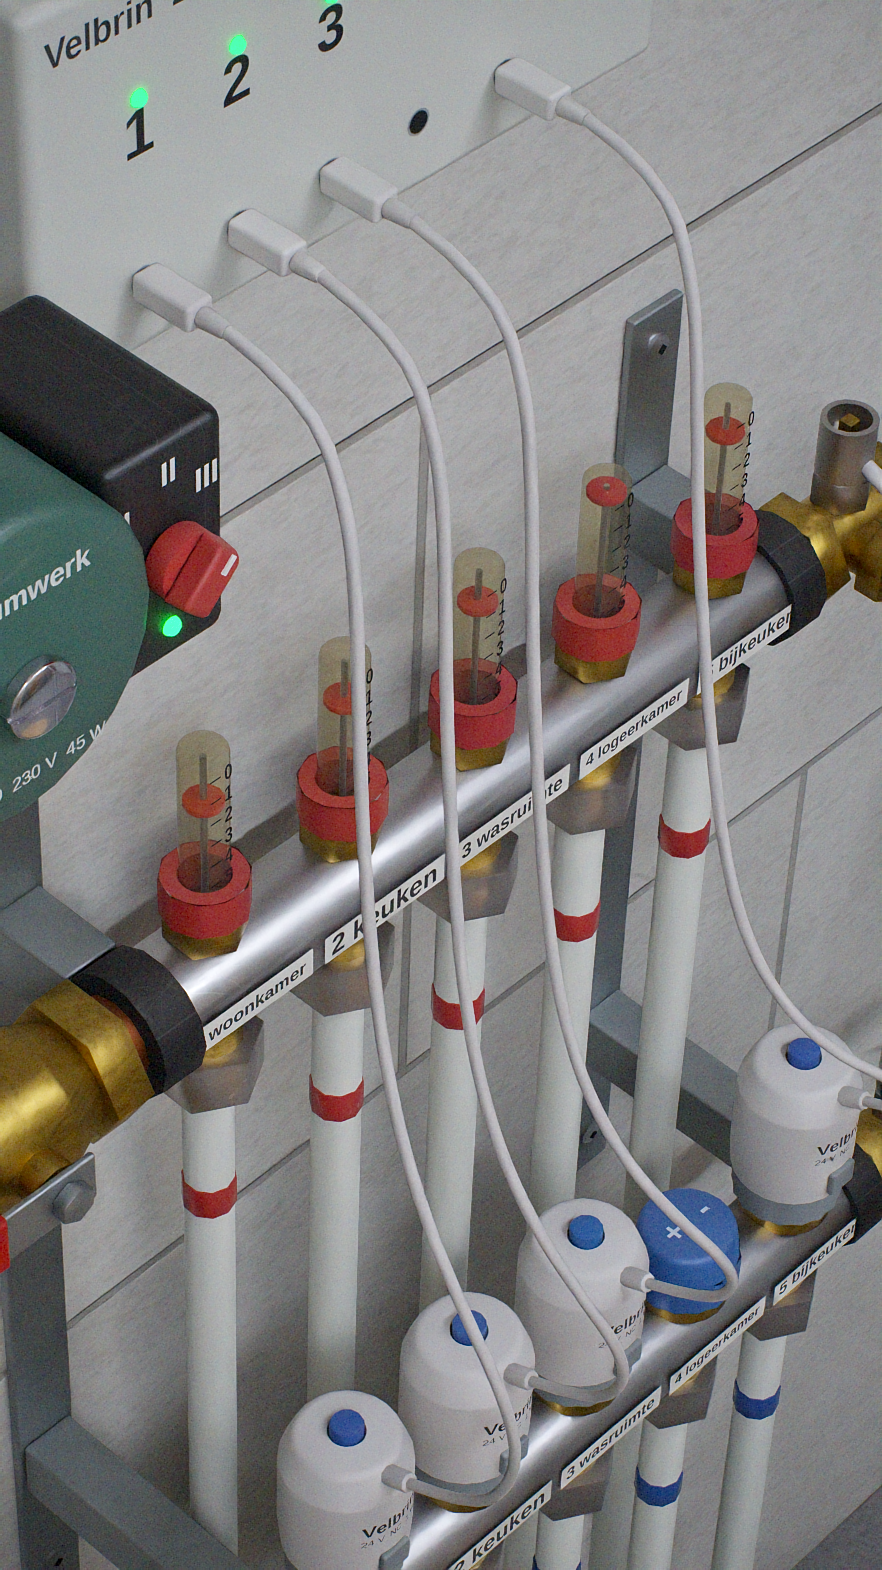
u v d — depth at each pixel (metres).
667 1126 1.413
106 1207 1.273
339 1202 1.256
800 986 1.598
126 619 0.809
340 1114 1.225
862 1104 1.322
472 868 1.204
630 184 1.197
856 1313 1.838
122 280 0.949
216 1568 1.272
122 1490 1.293
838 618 1.453
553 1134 1.354
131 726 1.144
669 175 1.211
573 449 1.251
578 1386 1.301
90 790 1.145
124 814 1.165
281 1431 1.451
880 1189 1.400
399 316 1.140
